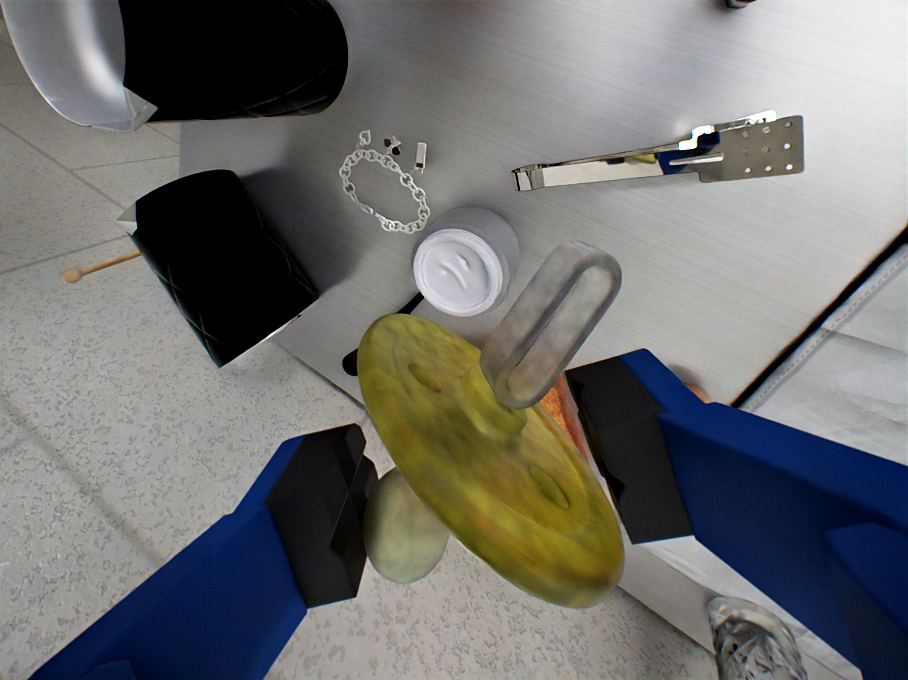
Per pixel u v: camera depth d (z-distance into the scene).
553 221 0.223
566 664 0.249
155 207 0.250
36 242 0.413
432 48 0.224
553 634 0.260
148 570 0.225
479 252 0.198
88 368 0.315
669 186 0.192
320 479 0.054
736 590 0.237
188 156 0.348
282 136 0.293
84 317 0.354
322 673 0.212
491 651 0.243
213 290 0.250
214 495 0.267
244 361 0.368
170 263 0.251
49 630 0.195
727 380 0.207
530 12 0.196
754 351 0.198
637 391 0.050
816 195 0.169
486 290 0.209
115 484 0.255
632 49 0.183
